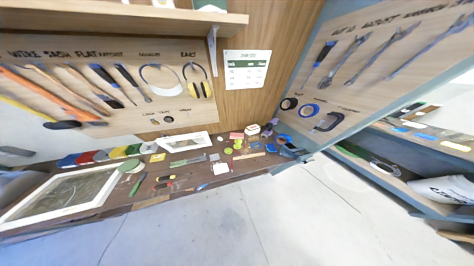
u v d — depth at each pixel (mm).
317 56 464
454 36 218
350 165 1319
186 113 652
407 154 1159
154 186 503
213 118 756
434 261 752
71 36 305
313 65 460
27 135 521
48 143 588
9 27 264
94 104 449
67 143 621
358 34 337
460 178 786
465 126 853
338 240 850
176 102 572
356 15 330
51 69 350
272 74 592
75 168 634
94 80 403
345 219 964
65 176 562
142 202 935
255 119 922
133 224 963
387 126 981
